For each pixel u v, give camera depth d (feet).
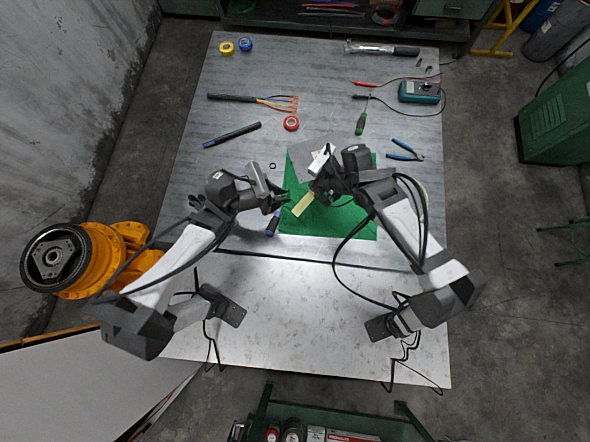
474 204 5.504
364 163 1.450
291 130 2.844
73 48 4.824
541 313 4.858
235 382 4.615
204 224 1.542
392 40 6.869
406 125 2.864
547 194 5.541
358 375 2.272
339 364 2.300
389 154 2.714
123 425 2.650
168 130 6.174
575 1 5.376
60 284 3.238
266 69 3.127
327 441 3.701
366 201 1.406
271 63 3.152
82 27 4.950
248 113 2.947
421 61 3.025
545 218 5.388
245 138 2.852
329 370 2.287
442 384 2.241
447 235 5.320
